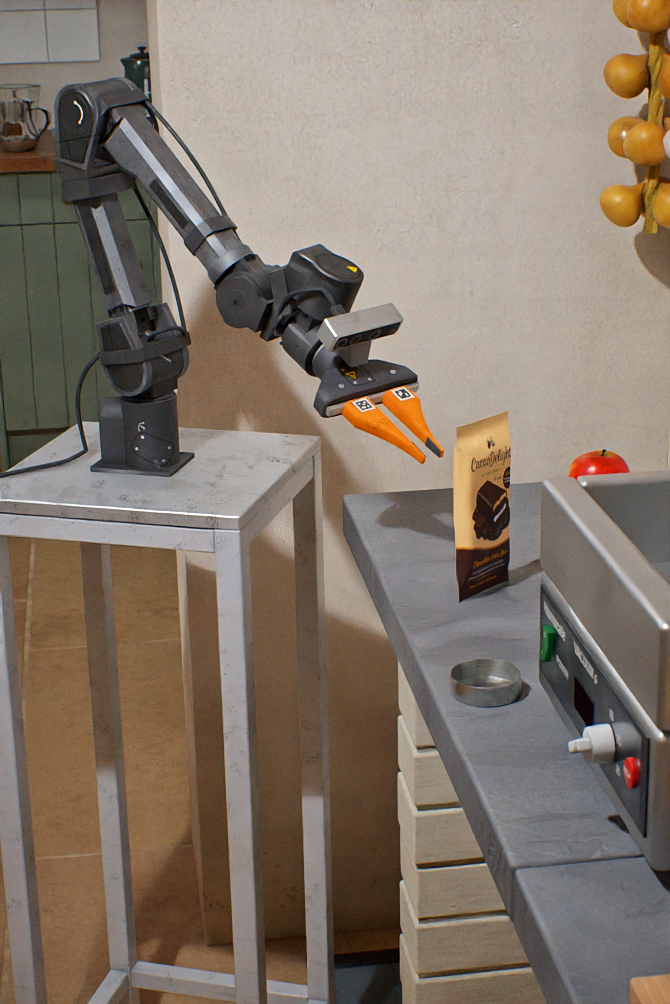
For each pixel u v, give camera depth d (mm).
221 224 1903
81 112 1903
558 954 1146
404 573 1799
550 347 2514
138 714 3522
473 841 2070
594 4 2373
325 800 2279
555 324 2505
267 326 1878
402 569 1810
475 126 2400
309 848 2298
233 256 1882
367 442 2517
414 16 2342
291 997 2381
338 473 2525
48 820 3120
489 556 1728
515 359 2512
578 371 2532
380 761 2679
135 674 3706
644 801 1207
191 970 2439
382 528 1930
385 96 2369
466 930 2108
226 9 2303
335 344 1777
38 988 2148
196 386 2454
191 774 2858
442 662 1587
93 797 3198
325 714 2251
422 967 2115
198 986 2418
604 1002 1095
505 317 2490
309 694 2227
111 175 1964
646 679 1190
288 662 2605
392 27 2342
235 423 2479
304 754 2256
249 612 1922
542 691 1525
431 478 2549
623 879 1231
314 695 2226
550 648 1429
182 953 2716
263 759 2649
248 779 1965
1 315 4804
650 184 2336
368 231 2423
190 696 2680
